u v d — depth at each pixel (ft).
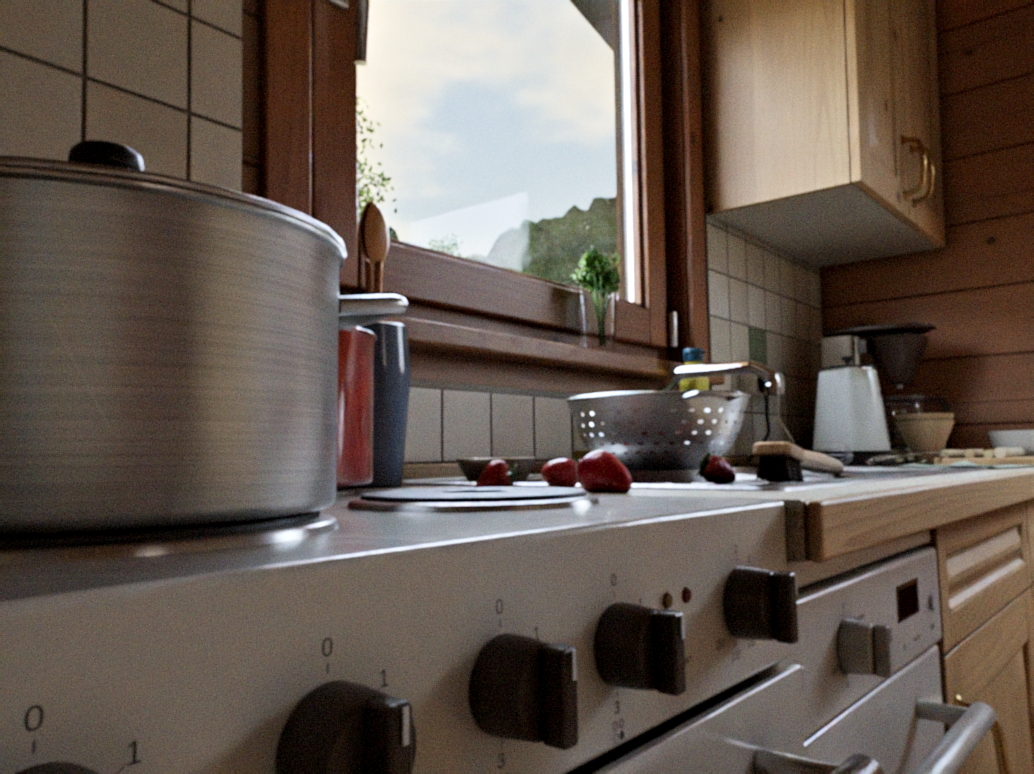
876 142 5.690
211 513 0.936
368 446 2.299
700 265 5.809
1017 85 6.920
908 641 2.560
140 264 0.904
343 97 3.551
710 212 5.975
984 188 7.021
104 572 0.757
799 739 1.684
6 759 0.599
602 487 2.158
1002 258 6.909
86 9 2.616
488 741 0.992
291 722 0.771
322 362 1.119
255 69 3.108
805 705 1.885
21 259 0.861
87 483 0.865
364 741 0.757
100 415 0.874
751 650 1.583
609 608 1.201
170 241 0.923
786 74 5.678
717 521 1.507
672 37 5.923
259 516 0.993
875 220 6.263
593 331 4.956
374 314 1.415
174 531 0.928
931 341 7.205
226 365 0.959
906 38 6.467
